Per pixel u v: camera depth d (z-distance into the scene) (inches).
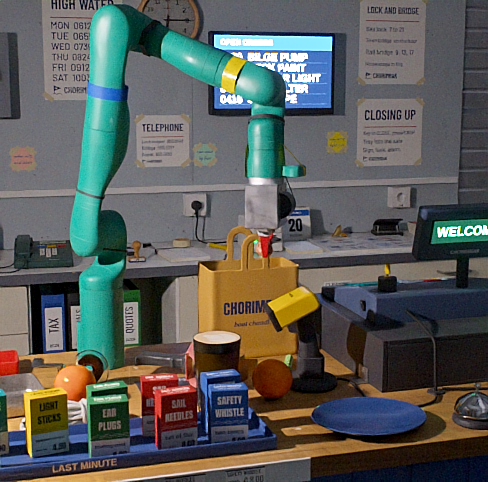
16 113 130.98
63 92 132.35
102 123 68.78
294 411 64.44
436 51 148.48
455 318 74.15
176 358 71.49
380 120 147.52
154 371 73.59
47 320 122.57
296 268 76.99
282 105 67.75
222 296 75.52
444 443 59.15
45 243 125.69
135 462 55.03
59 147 133.50
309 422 62.31
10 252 131.64
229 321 76.05
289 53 137.78
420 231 72.95
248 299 76.22
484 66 152.27
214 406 56.92
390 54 146.17
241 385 57.82
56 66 131.48
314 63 139.19
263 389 65.84
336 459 57.02
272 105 67.69
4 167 131.70
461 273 74.77
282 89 66.17
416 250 73.75
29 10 129.22
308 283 128.72
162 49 68.66
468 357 70.01
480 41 151.31
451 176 152.96
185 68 67.32
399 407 63.82
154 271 121.03
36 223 134.31
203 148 139.75
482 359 70.41
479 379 70.64
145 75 135.44
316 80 139.72
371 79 145.92
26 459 55.82
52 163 133.58
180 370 73.84
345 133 146.10
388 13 144.94
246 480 55.29
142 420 59.10
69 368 64.98
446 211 72.60
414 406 63.42
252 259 80.47
